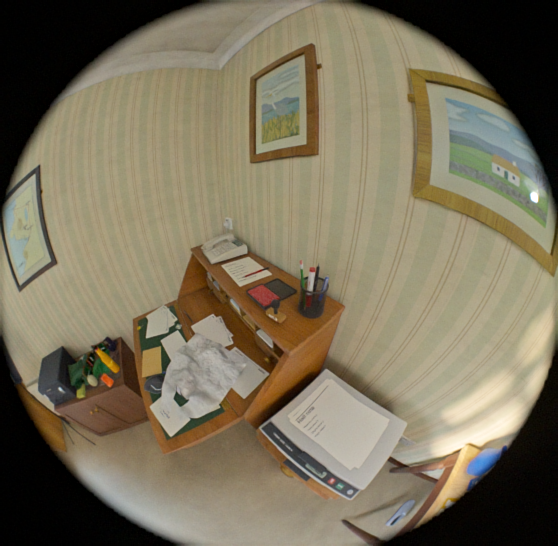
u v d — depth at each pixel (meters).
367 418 0.396
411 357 0.389
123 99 0.266
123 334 0.842
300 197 0.533
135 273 0.808
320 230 0.525
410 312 0.368
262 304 0.521
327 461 0.291
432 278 0.298
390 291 0.404
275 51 0.249
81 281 0.541
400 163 0.262
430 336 0.328
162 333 0.750
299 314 0.500
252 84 0.401
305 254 0.618
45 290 0.317
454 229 0.222
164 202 0.780
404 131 0.213
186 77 0.409
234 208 0.911
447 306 0.277
